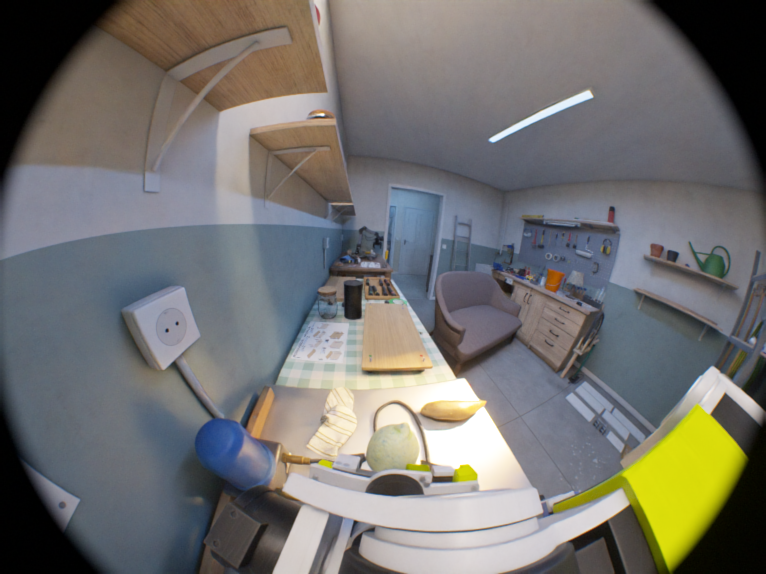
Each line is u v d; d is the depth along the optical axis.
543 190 1.806
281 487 0.155
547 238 1.915
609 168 0.598
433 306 3.088
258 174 0.315
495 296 2.142
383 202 2.599
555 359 1.374
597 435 0.509
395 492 0.075
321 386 0.480
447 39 0.279
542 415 0.902
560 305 1.390
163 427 0.078
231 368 0.270
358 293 0.857
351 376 0.540
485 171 2.092
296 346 0.646
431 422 0.353
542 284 1.832
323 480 0.096
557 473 0.430
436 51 0.380
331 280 1.455
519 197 2.355
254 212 0.344
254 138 0.241
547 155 1.049
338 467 0.109
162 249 0.113
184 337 0.137
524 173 1.681
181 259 0.151
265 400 0.317
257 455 0.141
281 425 0.296
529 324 1.863
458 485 0.089
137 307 0.072
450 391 0.451
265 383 0.410
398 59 0.483
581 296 1.358
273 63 0.072
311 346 0.661
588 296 1.266
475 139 1.321
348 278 1.549
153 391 0.083
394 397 0.430
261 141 0.263
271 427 0.283
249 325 0.363
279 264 0.547
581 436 0.581
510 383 1.323
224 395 0.228
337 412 0.341
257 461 0.134
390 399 0.423
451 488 0.088
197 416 0.145
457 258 3.153
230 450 0.104
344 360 0.612
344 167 0.526
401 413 0.381
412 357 0.595
